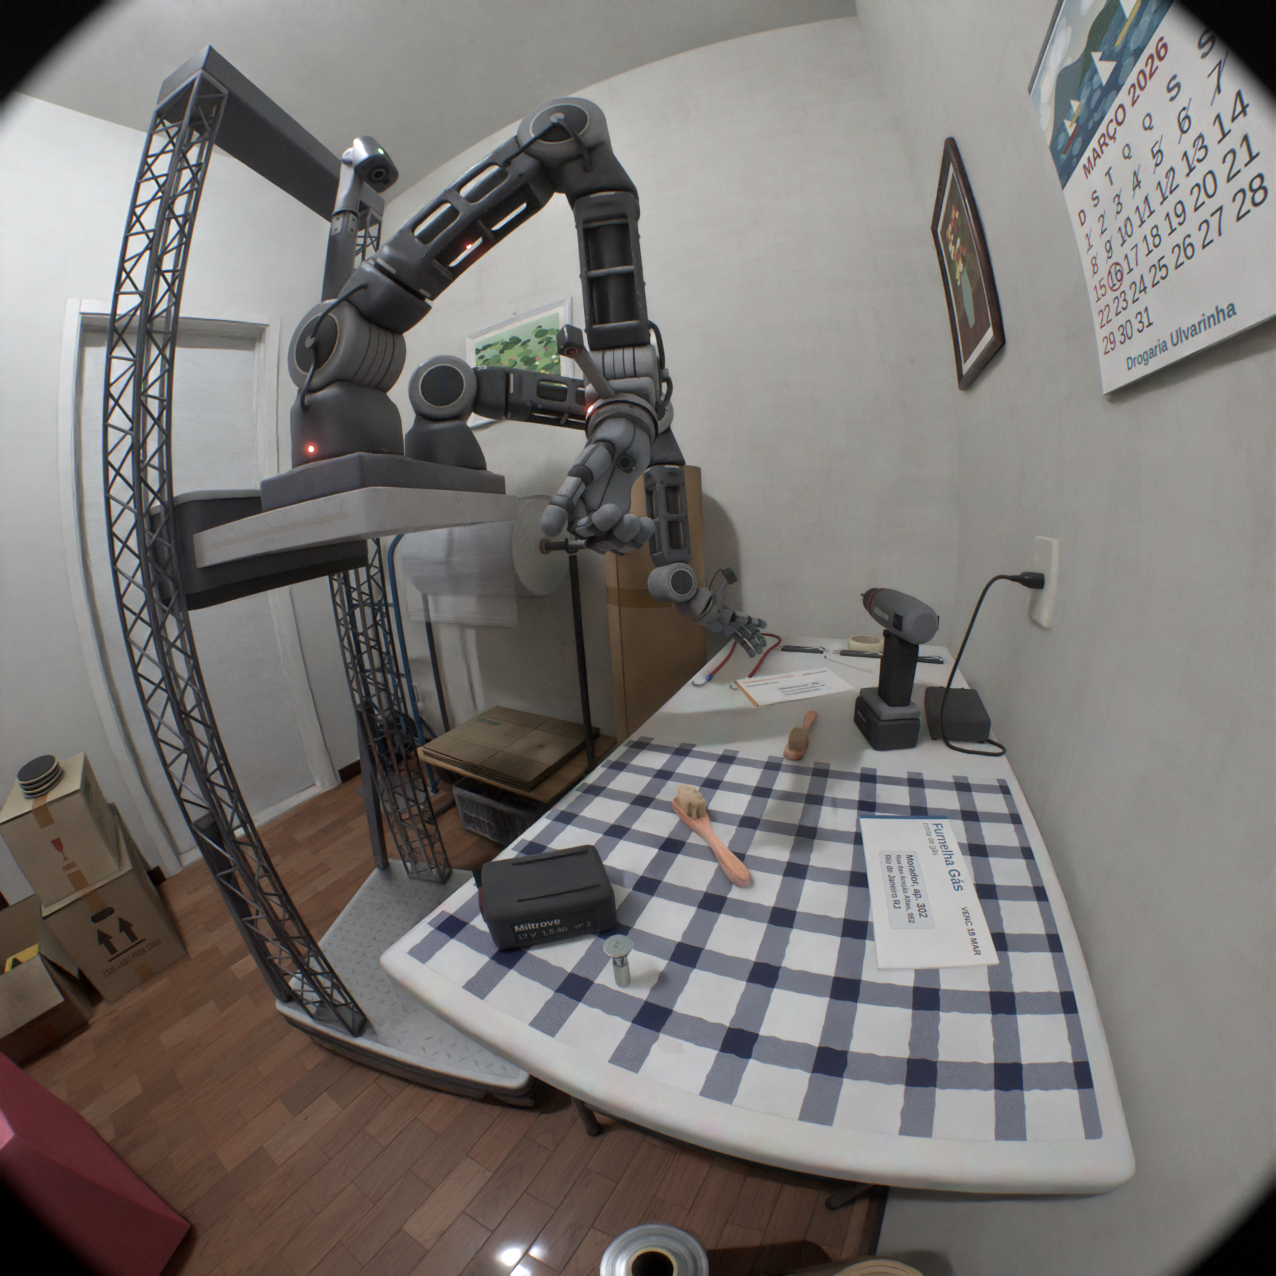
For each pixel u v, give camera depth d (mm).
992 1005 219
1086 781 336
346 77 658
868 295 959
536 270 1339
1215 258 84
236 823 1473
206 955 821
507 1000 286
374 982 756
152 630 447
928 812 469
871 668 970
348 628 920
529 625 1745
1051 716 452
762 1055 232
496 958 327
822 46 642
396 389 1768
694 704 850
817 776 582
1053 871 328
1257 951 73
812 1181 439
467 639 1919
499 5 538
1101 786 303
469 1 499
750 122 870
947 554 1074
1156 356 175
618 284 382
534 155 312
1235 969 82
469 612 1873
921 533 1093
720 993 290
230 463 1377
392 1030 647
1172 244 112
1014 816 424
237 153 335
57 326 521
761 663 1042
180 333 998
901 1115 164
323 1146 441
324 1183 365
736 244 1056
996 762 542
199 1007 648
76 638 818
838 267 964
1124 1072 125
